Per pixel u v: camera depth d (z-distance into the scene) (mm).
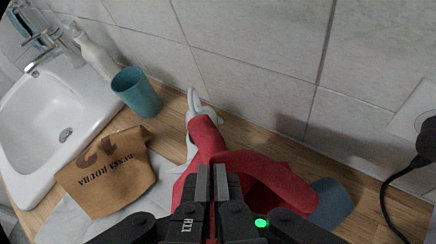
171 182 375
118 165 364
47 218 379
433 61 143
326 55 204
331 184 270
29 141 655
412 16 130
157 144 426
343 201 255
